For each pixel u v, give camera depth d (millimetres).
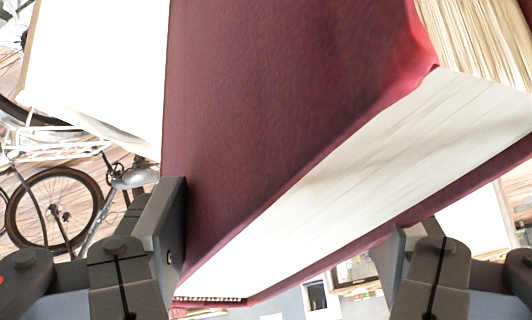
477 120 76
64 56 1337
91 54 1425
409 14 61
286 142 87
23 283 90
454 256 99
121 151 3234
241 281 162
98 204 3153
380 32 66
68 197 3872
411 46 59
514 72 71
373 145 82
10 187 3500
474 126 78
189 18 180
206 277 154
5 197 3292
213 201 121
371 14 68
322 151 76
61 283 99
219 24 139
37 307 95
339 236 125
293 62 89
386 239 119
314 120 78
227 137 117
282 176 86
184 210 141
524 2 84
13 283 90
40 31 1290
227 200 111
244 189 102
